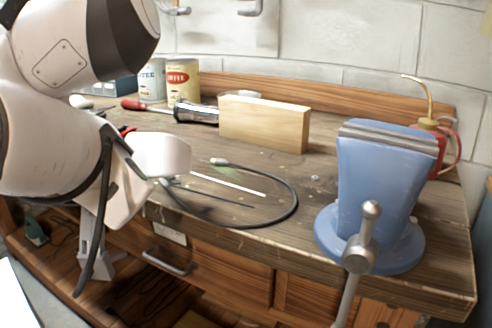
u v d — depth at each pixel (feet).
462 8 2.069
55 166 0.705
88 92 3.845
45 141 0.650
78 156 0.795
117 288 3.889
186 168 1.314
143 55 0.792
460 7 2.072
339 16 2.610
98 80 0.811
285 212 1.464
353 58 2.710
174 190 1.633
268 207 1.501
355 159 0.936
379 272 1.073
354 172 0.935
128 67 0.771
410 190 0.865
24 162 0.600
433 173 1.734
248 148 2.149
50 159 0.678
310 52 2.880
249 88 3.255
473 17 2.043
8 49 0.637
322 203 1.533
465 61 2.226
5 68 0.616
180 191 1.627
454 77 2.328
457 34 2.173
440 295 0.985
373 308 1.333
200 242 1.653
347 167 0.948
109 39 0.677
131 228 1.947
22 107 0.585
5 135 0.544
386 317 1.317
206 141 2.262
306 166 1.907
